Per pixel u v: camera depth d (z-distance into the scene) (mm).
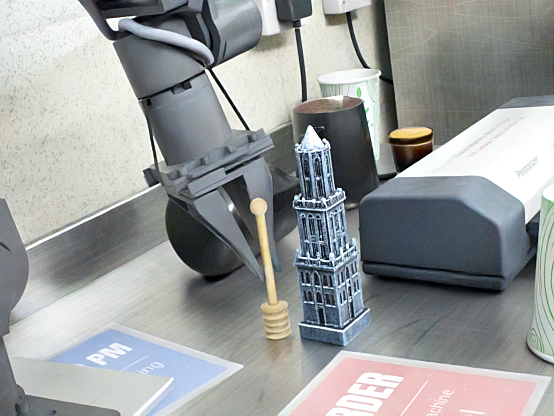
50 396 588
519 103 935
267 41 1051
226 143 643
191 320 705
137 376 602
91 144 831
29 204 774
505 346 587
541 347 562
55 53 785
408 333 629
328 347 627
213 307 724
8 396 535
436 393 541
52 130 790
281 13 998
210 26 656
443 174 722
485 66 1162
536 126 820
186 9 608
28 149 768
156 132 644
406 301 681
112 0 629
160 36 608
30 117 767
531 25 1103
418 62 1220
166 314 723
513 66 1138
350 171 895
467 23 1156
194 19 655
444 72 1202
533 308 573
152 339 678
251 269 645
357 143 894
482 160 740
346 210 914
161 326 701
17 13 744
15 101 752
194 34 662
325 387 570
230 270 773
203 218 622
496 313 637
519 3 1102
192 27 660
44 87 778
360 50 1233
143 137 890
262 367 612
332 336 628
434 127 1241
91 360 655
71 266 800
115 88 852
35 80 768
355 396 554
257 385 588
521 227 676
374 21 1261
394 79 1252
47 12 772
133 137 878
